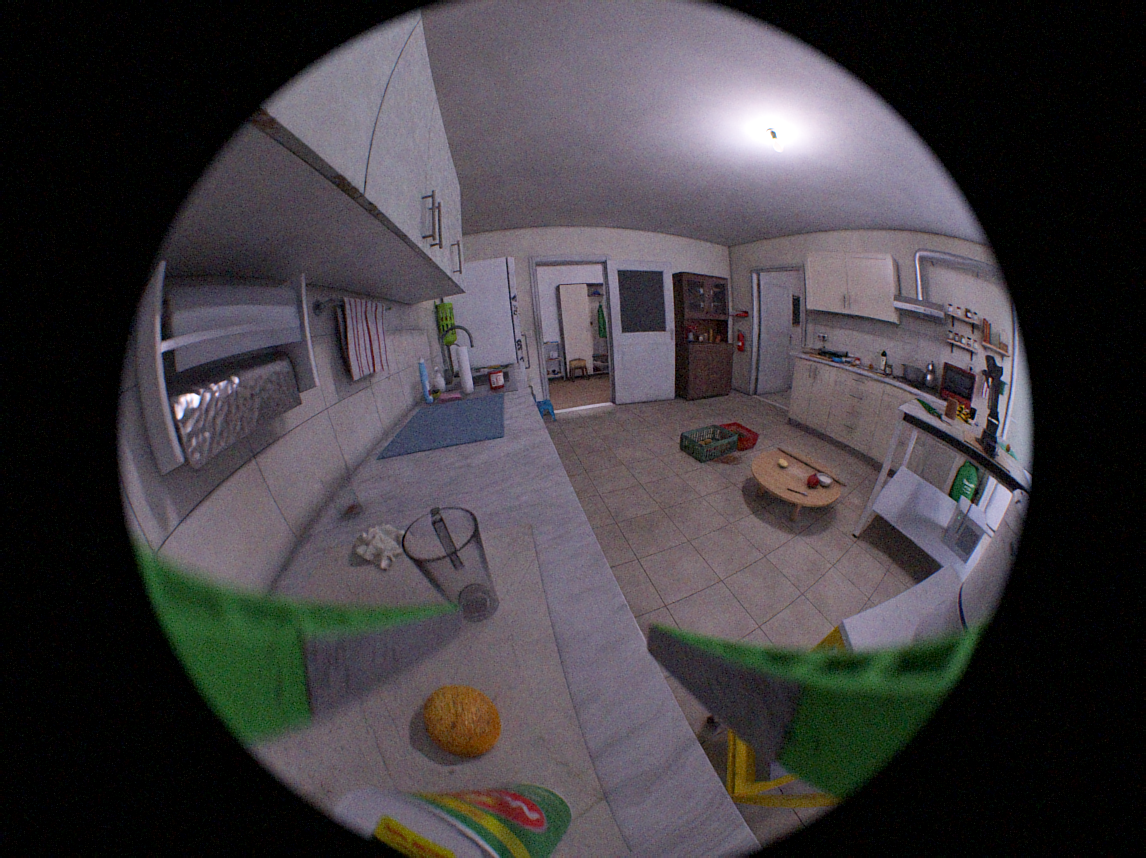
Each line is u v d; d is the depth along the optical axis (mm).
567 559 344
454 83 379
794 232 2080
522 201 1990
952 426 440
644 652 210
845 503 1353
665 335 3554
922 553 627
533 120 819
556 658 210
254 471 254
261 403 238
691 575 1204
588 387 5000
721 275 3555
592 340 5980
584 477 2197
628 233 3039
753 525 1435
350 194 184
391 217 311
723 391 3880
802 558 1093
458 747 100
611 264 3110
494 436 759
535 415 912
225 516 161
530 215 2376
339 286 535
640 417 3350
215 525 133
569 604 277
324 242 269
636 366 3695
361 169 169
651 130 916
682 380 3807
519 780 87
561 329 5539
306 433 434
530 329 3270
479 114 675
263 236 133
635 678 184
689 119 731
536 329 3272
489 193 1704
